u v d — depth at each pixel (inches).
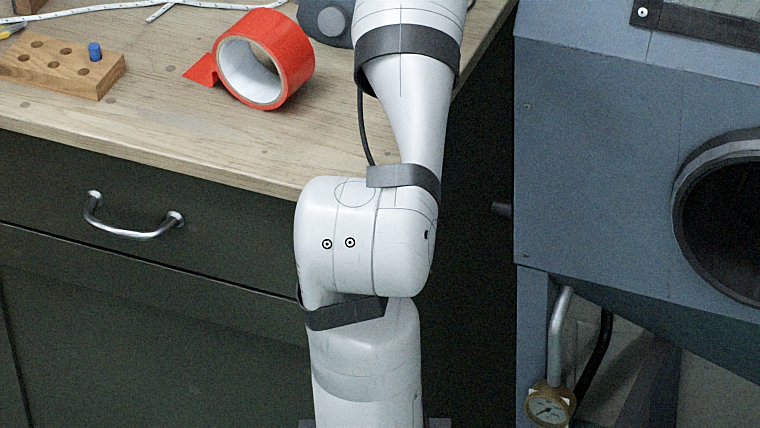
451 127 82.57
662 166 68.39
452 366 91.24
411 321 62.99
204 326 84.78
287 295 80.78
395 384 63.32
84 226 83.31
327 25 81.78
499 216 83.08
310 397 84.88
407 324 62.83
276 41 77.46
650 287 72.23
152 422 90.76
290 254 79.13
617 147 68.68
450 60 62.43
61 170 81.62
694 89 65.74
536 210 72.13
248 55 80.62
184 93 80.69
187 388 88.04
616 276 72.58
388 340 62.26
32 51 81.93
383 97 62.45
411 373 63.71
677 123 66.94
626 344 108.28
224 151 77.67
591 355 105.92
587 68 67.02
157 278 83.53
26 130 80.19
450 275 87.50
